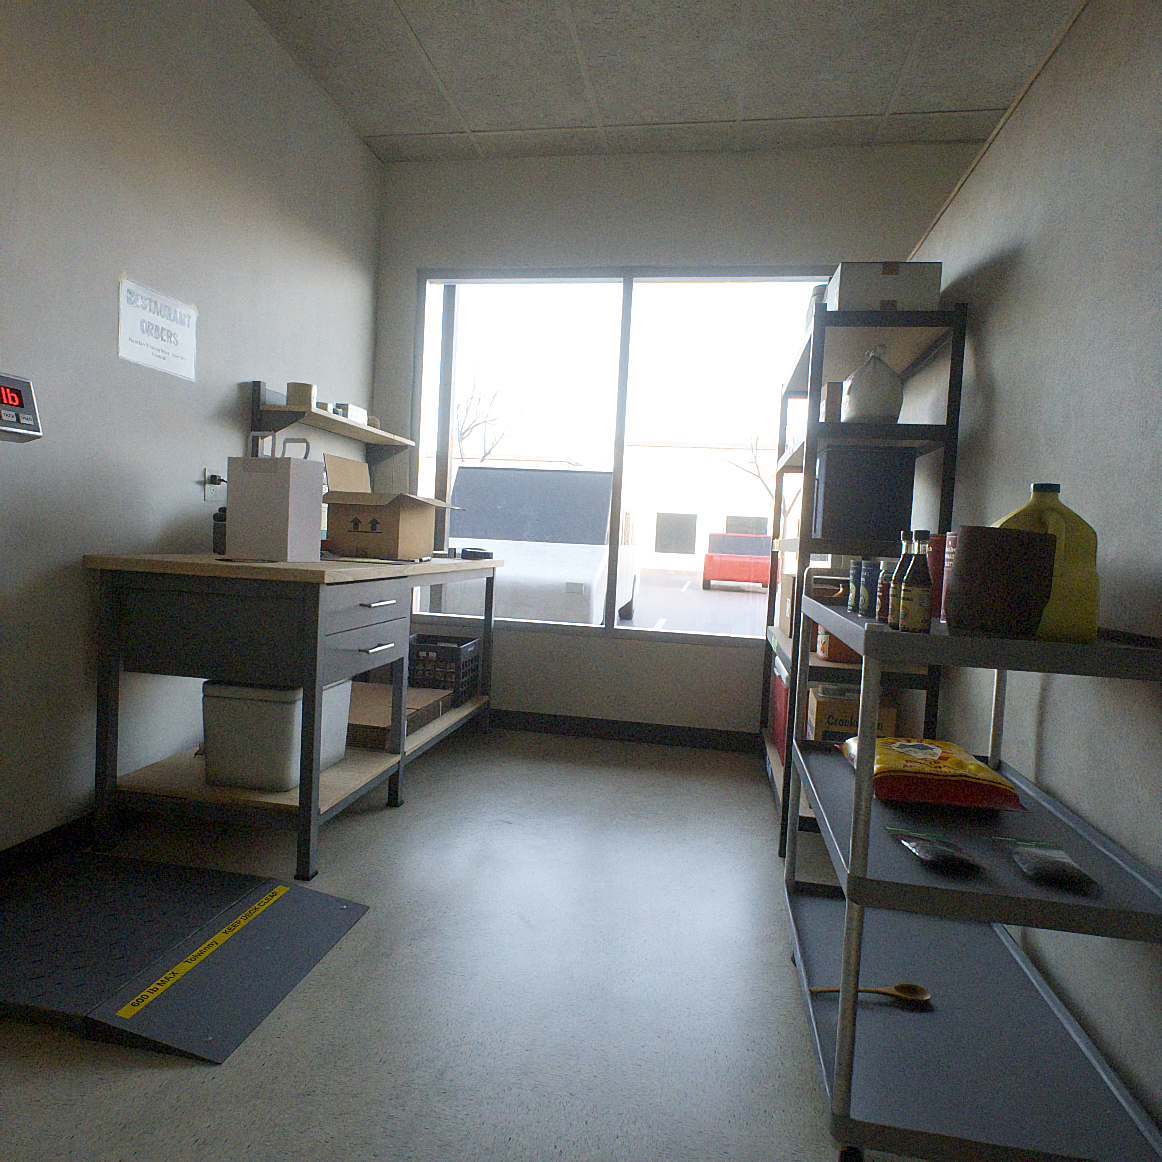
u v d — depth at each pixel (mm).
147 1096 1297
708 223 3610
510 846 2419
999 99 3080
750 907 2092
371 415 3920
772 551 3567
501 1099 1332
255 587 2115
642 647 3737
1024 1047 1310
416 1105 1308
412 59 3015
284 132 3022
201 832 2403
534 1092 1353
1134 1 1474
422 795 2844
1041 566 1057
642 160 3652
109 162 2187
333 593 2154
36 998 1471
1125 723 1354
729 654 3666
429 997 1613
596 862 2332
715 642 3701
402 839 2430
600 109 3298
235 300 2783
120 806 2215
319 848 2330
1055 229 1772
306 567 2123
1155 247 1350
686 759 3502
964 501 2305
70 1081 1322
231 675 2179
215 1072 1362
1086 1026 1425
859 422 2361
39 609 2046
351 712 2912
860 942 1089
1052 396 1735
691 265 3642
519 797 2877
